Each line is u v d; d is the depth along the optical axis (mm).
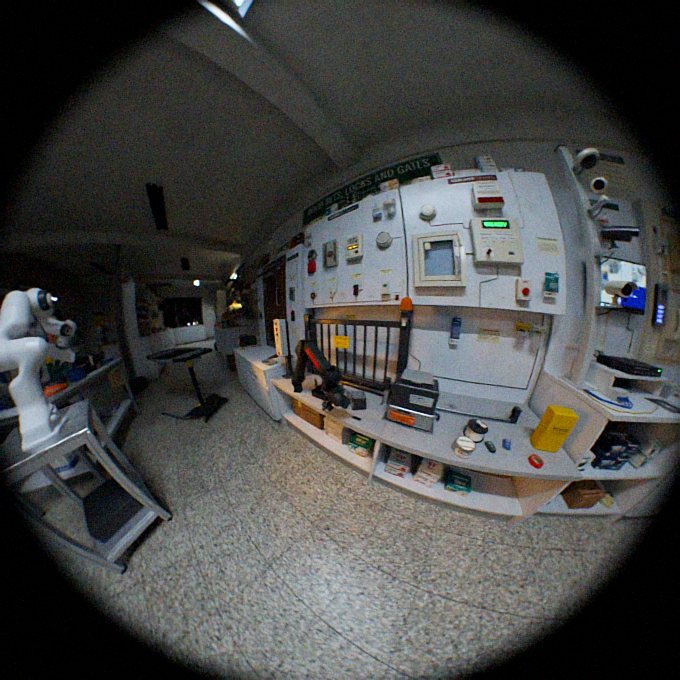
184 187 668
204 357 2982
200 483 432
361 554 236
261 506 434
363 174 813
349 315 1134
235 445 828
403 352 696
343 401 546
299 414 1089
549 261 236
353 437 783
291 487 590
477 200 352
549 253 225
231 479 545
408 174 625
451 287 590
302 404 1028
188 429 819
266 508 430
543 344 373
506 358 518
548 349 342
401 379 558
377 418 622
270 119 360
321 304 1137
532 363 412
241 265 2539
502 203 283
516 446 253
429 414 482
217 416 1106
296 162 870
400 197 655
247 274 2413
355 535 330
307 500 519
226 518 304
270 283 1565
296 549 249
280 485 592
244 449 813
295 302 1314
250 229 2012
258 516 374
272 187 1174
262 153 673
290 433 1064
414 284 705
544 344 369
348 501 521
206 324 5779
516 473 170
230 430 972
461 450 324
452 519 295
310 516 426
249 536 257
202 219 1326
